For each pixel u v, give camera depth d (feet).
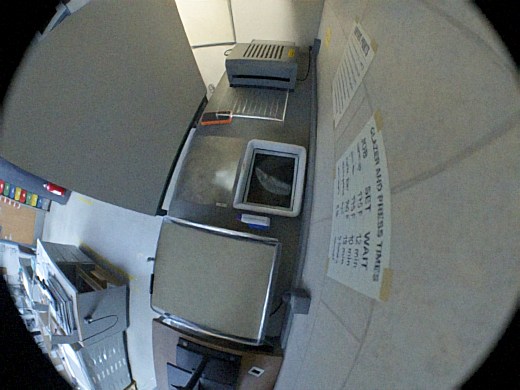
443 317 0.172
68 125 0.749
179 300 1.593
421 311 0.254
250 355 1.435
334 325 0.720
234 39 3.389
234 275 1.710
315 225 1.738
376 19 0.538
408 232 0.429
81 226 5.010
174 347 1.413
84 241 4.795
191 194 2.412
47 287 1.342
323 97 2.135
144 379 2.817
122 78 1.214
